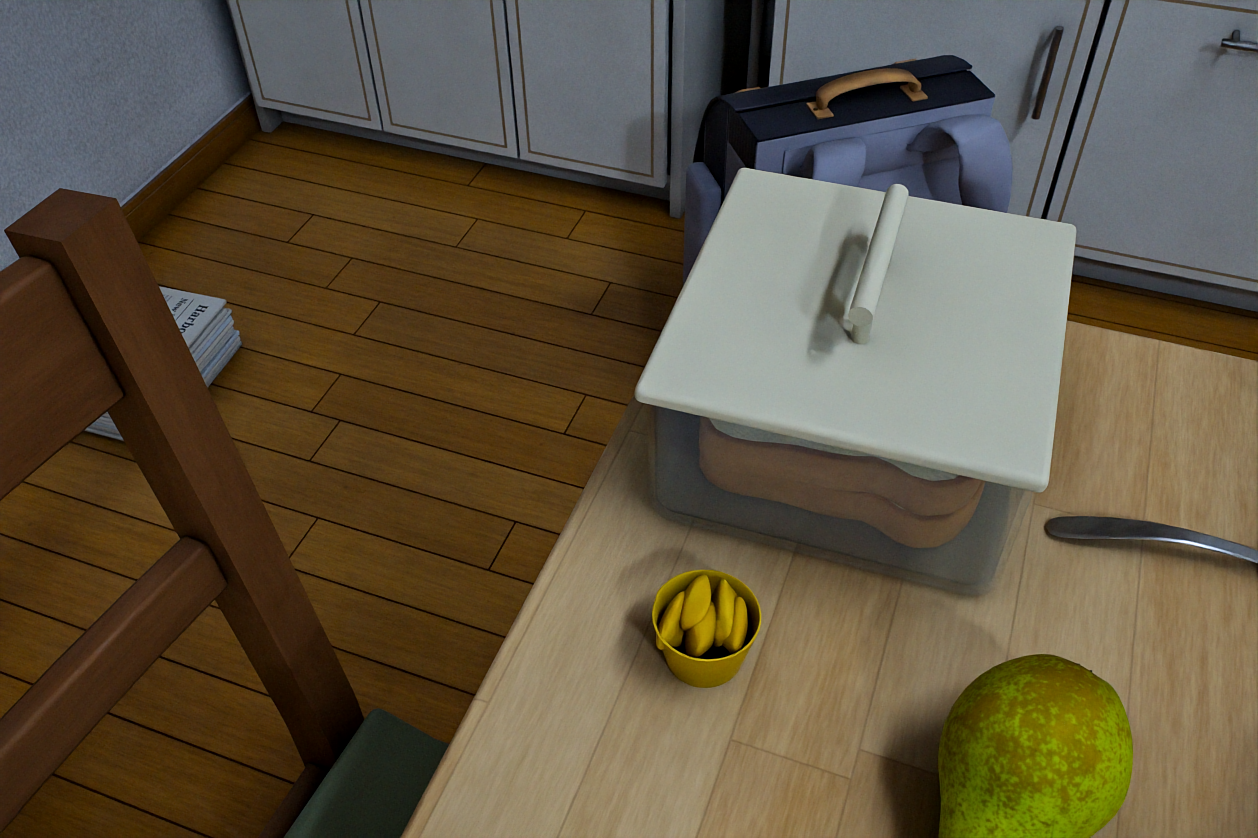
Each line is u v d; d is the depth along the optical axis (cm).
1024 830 34.7
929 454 40.1
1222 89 137.5
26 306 46.2
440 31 169.8
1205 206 148.2
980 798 35.5
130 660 56.2
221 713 121.0
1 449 46.9
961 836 35.6
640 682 42.9
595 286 169.0
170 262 174.8
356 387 155.0
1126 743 35.6
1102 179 150.7
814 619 44.7
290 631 65.0
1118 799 35.3
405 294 168.5
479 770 40.5
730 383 42.7
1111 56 139.5
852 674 42.9
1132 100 142.3
